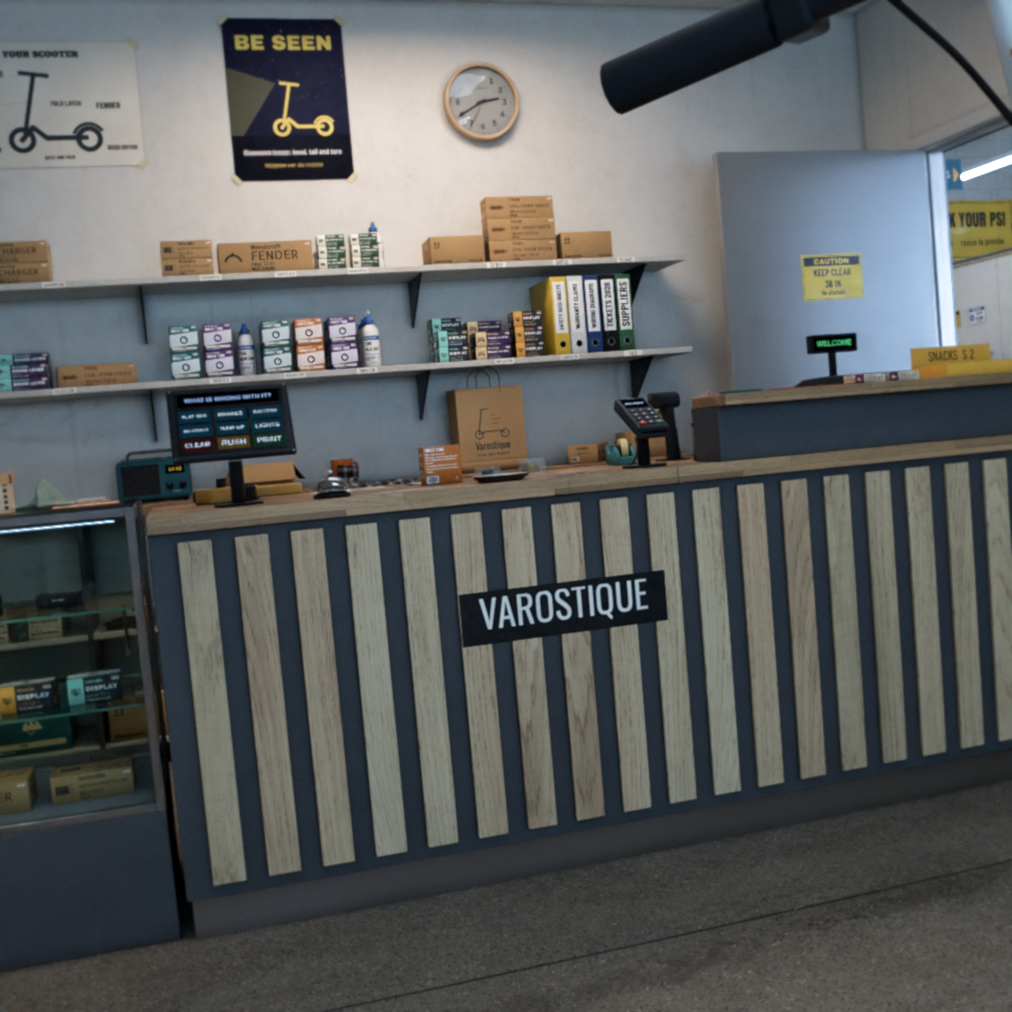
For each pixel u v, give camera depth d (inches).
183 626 94.97
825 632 111.73
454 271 168.39
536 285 177.35
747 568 108.62
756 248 174.63
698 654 108.03
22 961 93.38
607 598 104.77
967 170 423.98
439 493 99.81
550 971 85.59
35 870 93.45
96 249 163.29
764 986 80.38
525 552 102.48
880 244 180.18
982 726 116.66
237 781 96.61
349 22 172.11
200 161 166.84
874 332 180.42
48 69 160.53
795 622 110.24
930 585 114.34
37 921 93.62
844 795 113.63
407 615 99.72
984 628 116.88
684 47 25.98
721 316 190.66
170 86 165.31
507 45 179.00
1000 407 116.16
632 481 104.75
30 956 93.55
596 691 105.30
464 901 100.23
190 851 95.71
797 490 109.82
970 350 120.45
